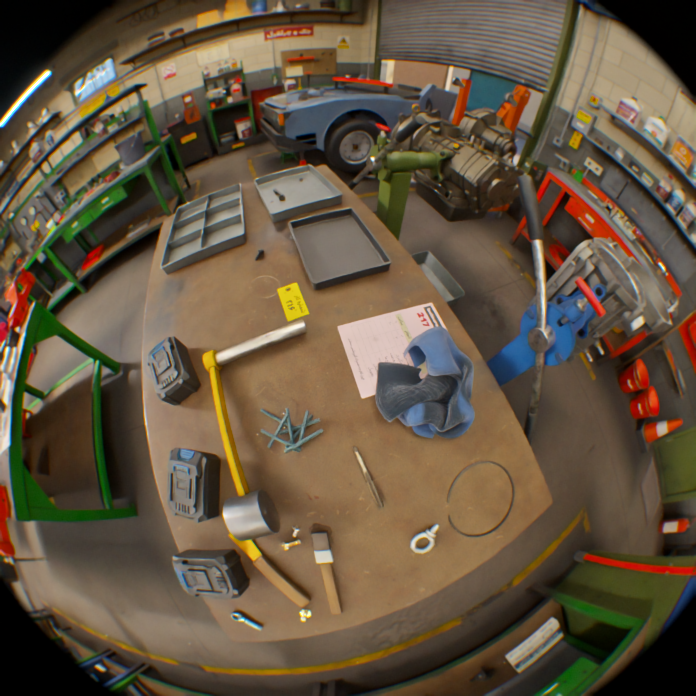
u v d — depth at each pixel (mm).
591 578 426
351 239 574
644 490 764
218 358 394
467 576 773
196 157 2683
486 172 542
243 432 370
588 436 1080
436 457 362
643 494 749
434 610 684
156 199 1765
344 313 478
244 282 511
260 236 585
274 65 2052
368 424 386
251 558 272
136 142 966
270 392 403
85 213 975
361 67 2527
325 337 454
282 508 318
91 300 1488
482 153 543
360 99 1291
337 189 641
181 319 465
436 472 350
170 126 1932
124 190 1119
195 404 385
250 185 734
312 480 342
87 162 826
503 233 1930
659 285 621
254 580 251
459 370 371
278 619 215
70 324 1357
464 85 1060
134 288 1529
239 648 480
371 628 641
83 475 662
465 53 1057
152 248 1760
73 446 721
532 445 1087
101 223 1485
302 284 509
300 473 346
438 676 312
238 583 220
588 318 396
